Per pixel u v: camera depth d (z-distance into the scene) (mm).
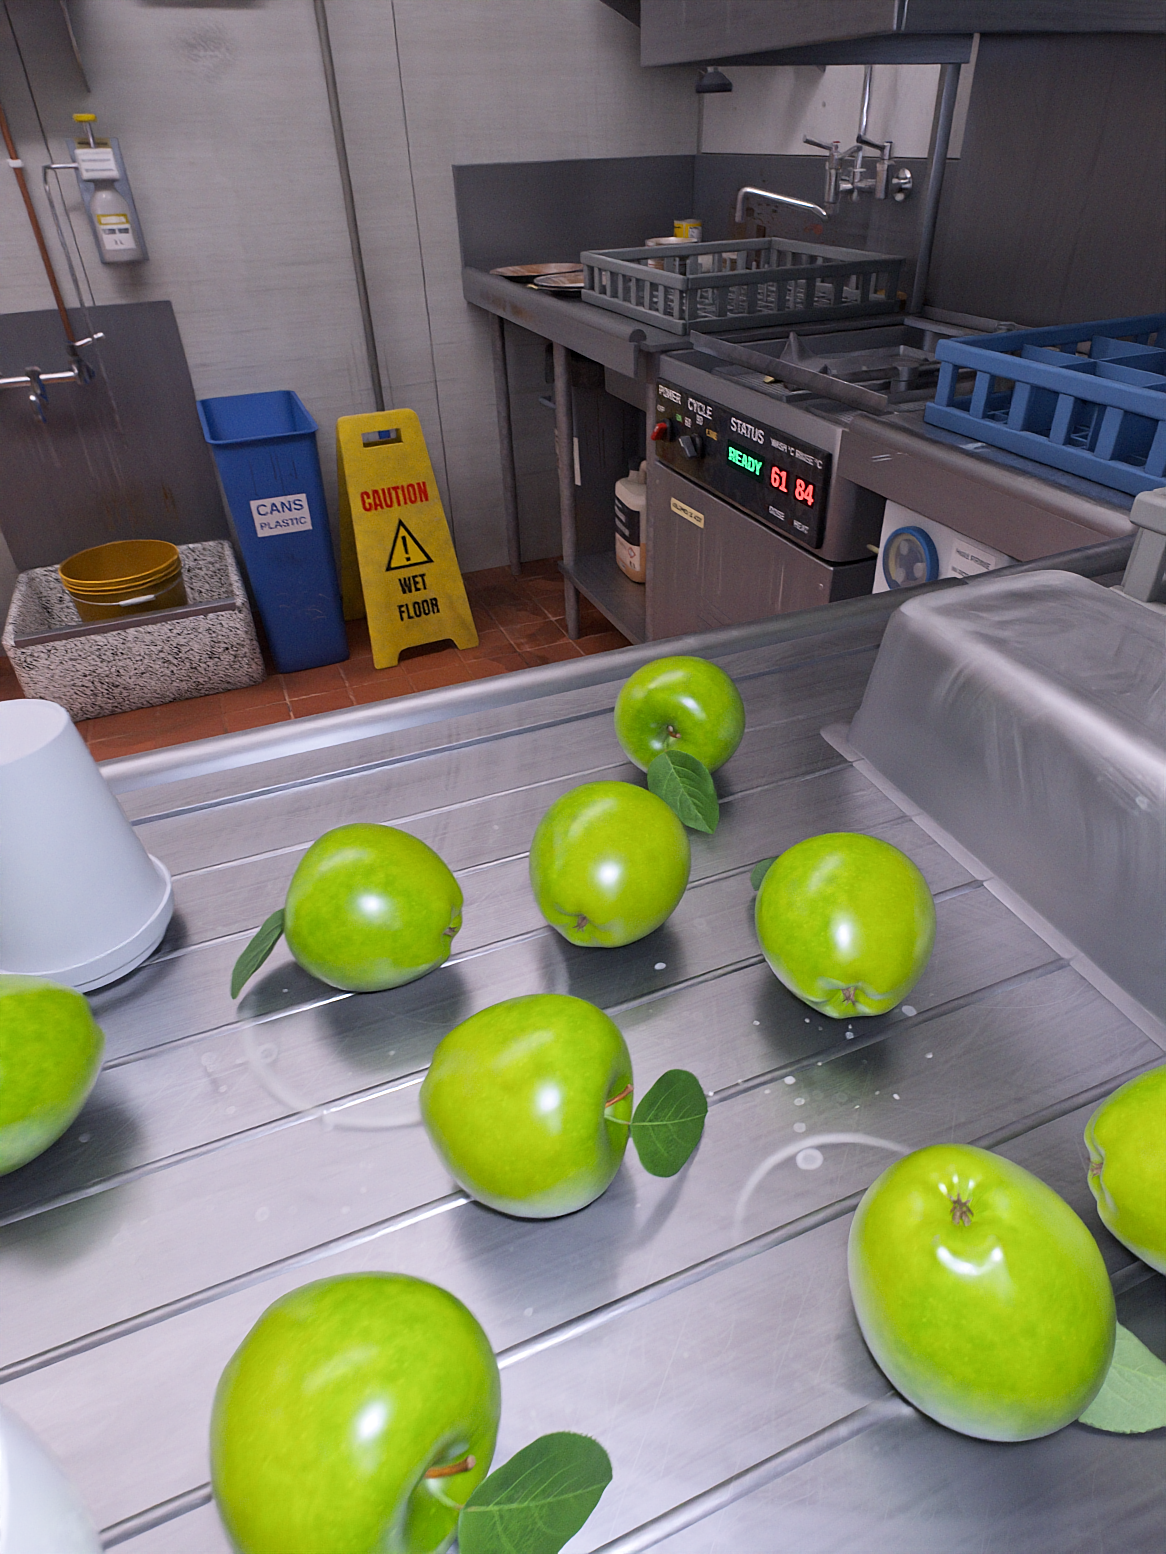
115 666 2299
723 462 1544
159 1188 357
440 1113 318
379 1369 233
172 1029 421
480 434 2840
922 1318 256
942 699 512
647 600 2055
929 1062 395
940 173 1758
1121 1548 260
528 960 450
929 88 1854
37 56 2040
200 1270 331
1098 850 429
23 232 2184
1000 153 1648
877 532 1351
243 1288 325
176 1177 361
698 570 1748
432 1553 238
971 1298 250
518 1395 296
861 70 2010
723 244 2178
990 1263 251
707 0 1270
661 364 1689
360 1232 340
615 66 2473
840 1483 274
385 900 393
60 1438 289
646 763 542
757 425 1424
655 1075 394
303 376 2570
